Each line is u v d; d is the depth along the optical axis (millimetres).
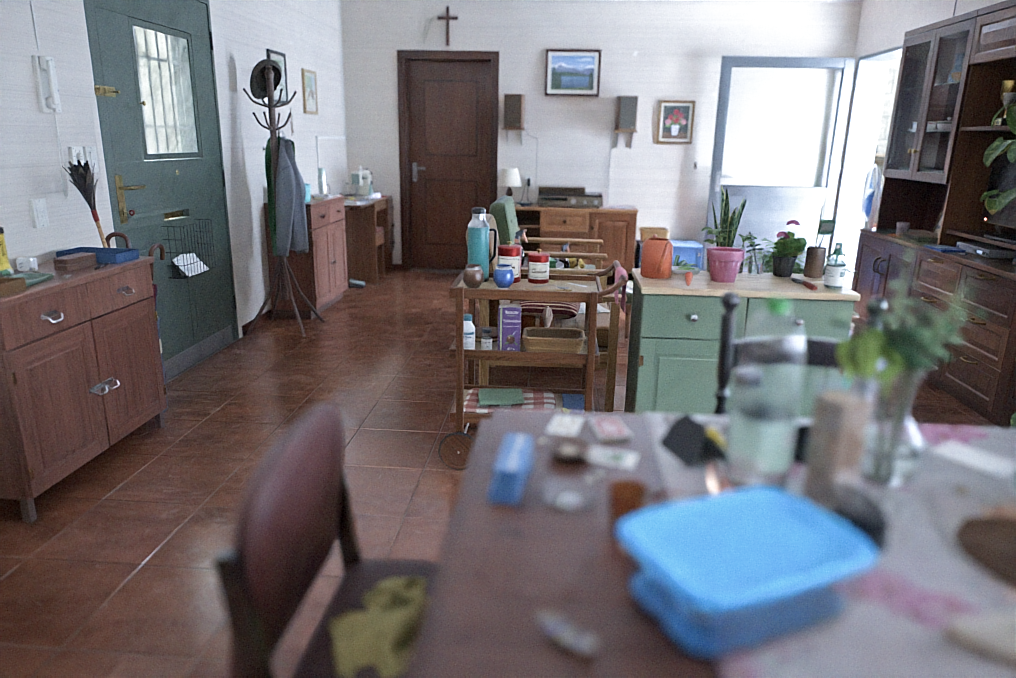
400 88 6656
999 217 3838
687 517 940
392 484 2774
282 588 1114
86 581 2140
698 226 6814
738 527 919
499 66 6549
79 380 2643
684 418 1344
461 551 1011
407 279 6734
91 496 2637
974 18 3860
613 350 3461
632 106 6377
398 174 6889
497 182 6829
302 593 1235
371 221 6379
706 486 1213
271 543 1055
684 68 6438
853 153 6399
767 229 6643
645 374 2743
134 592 2095
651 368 2734
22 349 2350
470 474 1299
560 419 1491
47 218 2867
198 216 4113
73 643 1882
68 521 2466
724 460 1303
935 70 4257
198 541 2362
